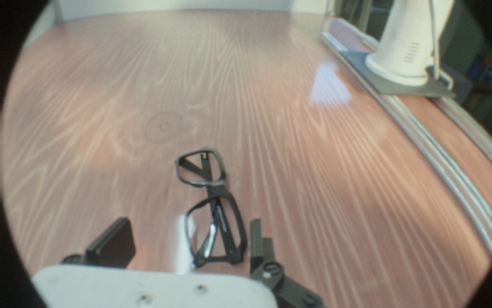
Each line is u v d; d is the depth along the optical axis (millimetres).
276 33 618
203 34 582
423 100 407
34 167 240
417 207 234
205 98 360
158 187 235
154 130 298
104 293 68
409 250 199
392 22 363
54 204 209
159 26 626
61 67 429
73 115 313
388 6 1519
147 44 520
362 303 167
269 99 369
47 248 177
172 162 260
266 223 213
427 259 193
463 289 170
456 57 1677
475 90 1804
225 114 332
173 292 71
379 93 362
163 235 198
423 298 168
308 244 201
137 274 78
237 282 78
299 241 203
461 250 198
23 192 214
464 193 233
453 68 1721
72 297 64
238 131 307
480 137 313
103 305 63
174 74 413
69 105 331
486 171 280
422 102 401
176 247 192
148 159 261
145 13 740
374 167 274
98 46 511
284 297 93
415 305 164
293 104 362
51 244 180
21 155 251
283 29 651
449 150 307
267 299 72
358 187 250
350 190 247
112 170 246
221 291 73
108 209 212
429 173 272
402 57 373
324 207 229
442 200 242
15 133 279
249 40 563
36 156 252
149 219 208
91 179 235
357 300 168
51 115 312
